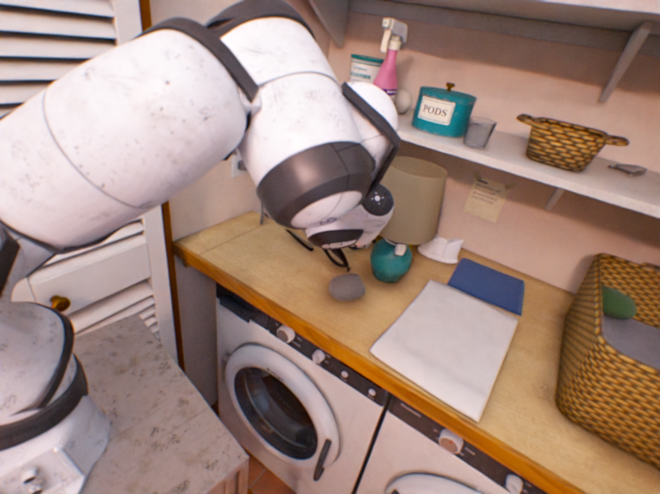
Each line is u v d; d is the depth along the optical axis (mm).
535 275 1155
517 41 961
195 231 1084
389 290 978
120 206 268
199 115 237
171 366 637
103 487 468
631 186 740
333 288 891
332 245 711
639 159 910
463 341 836
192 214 1048
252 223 1177
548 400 738
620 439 653
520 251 1154
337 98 305
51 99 235
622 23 722
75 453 450
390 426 883
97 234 294
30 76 541
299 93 284
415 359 758
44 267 678
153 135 234
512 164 752
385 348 775
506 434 657
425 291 982
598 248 1031
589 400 655
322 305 884
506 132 1053
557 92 953
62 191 247
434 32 1063
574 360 710
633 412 618
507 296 1030
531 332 916
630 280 910
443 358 780
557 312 1008
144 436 529
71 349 426
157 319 957
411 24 1089
